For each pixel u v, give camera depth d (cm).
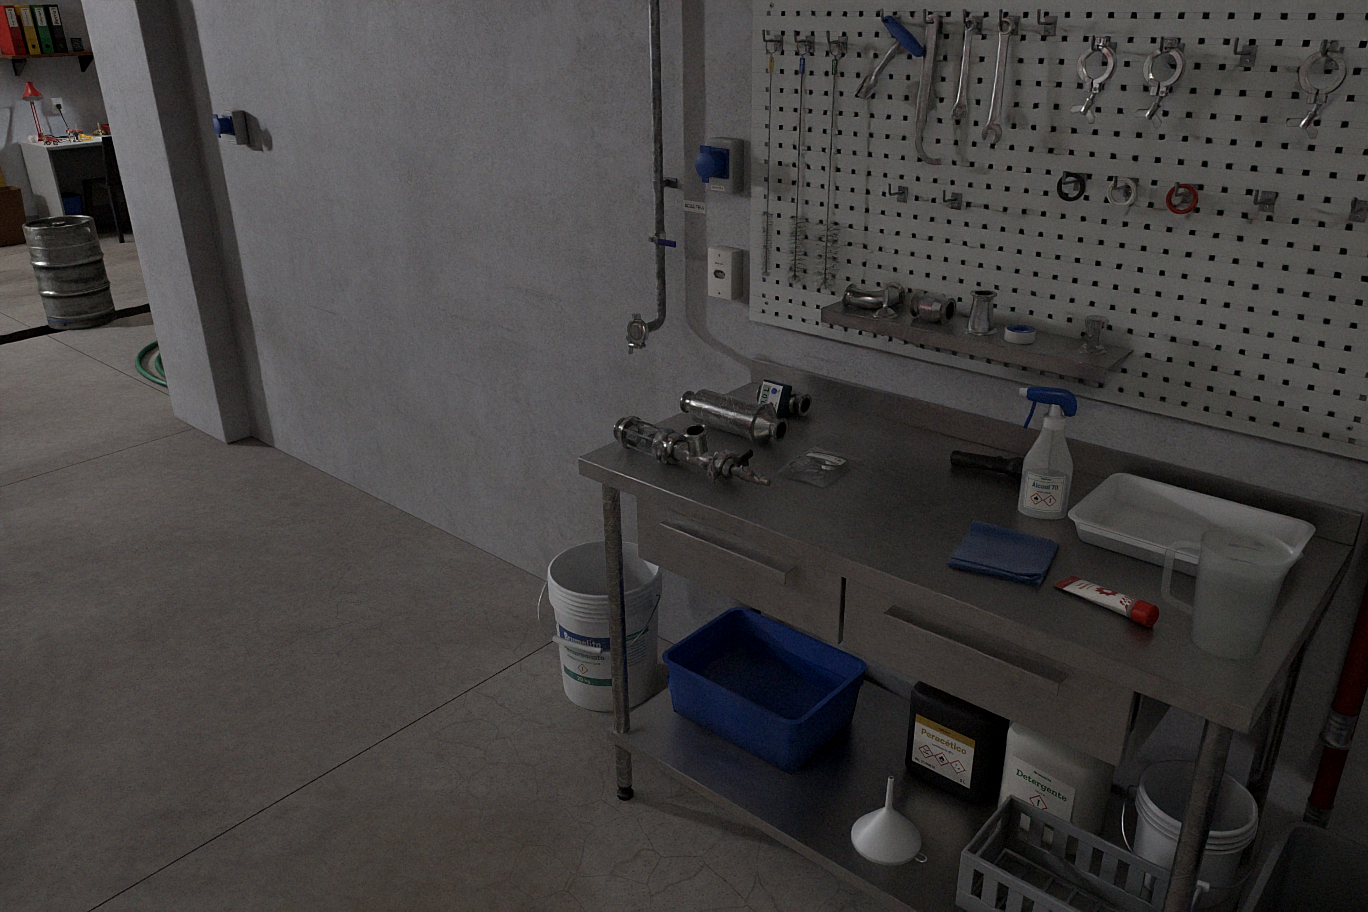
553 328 305.8
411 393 367.8
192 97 405.5
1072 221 193.6
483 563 360.2
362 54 325.4
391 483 396.9
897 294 219.0
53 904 227.7
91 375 543.7
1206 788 151.7
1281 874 176.9
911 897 200.9
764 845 240.4
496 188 303.1
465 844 242.0
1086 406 206.1
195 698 293.5
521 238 302.7
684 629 309.2
